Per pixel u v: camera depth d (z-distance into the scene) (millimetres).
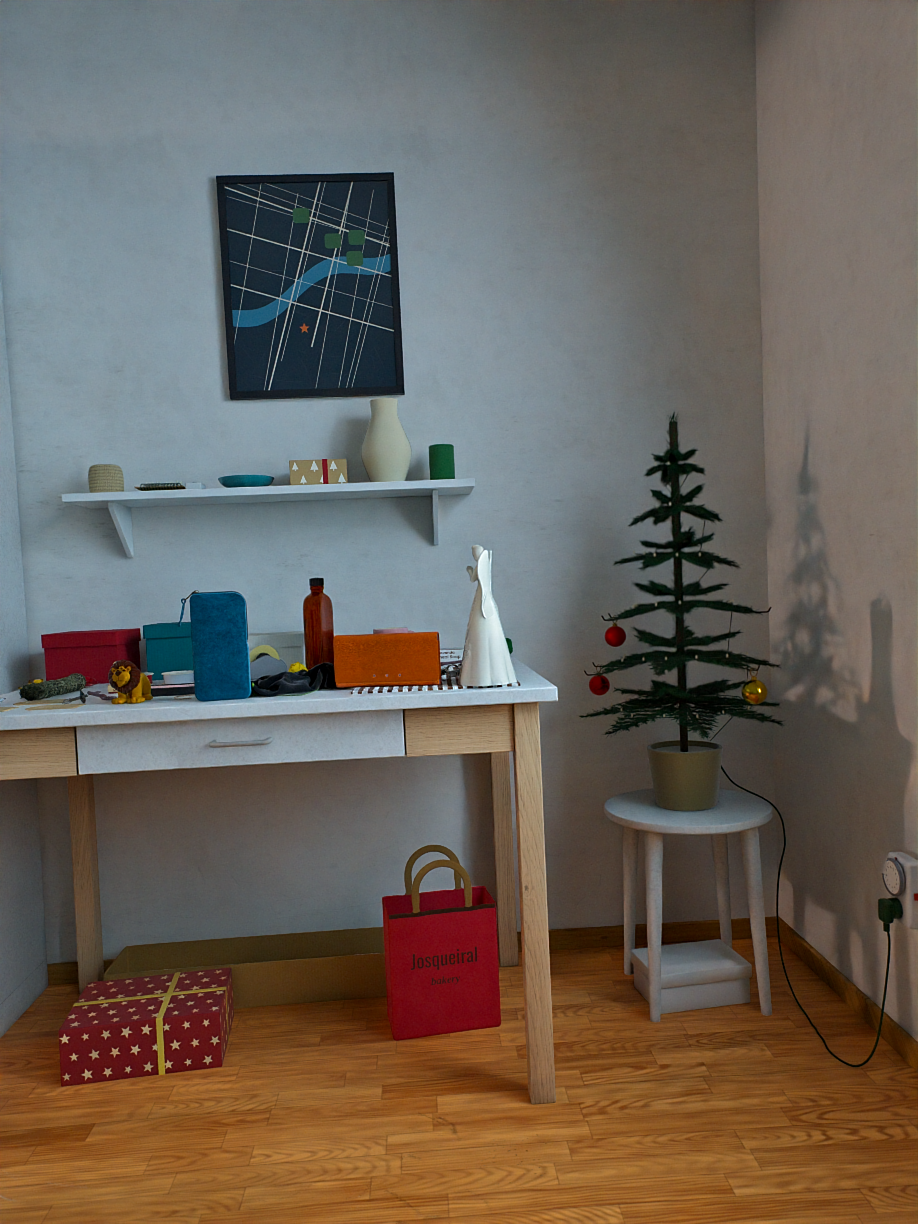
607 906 2368
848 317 1874
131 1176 1527
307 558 2294
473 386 2297
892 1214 1363
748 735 2368
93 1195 1485
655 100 2290
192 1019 1844
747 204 2312
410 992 1928
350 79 2252
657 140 2295
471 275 2286
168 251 2248
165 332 2255
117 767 1615
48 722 1571
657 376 2319
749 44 2296
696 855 2374
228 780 2307
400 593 2309
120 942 2311
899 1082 1701
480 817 2343
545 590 2327
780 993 2067
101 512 2265
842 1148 1516
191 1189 1485
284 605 2296
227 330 2242
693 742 2129
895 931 1805
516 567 2321
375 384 2270
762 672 2363
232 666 1638
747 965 2020
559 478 2317
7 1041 2016
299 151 2253
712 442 2332
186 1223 1408
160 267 2248
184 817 2306
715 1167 1479
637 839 2162
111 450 2260
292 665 1958
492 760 2242
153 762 1618
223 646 1634
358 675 1698
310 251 2248
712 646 2354
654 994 1955
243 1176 1510
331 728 1631
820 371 2008
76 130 2226
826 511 2007
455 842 2342
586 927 2363
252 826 2315
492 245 2285
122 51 2224
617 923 2372
